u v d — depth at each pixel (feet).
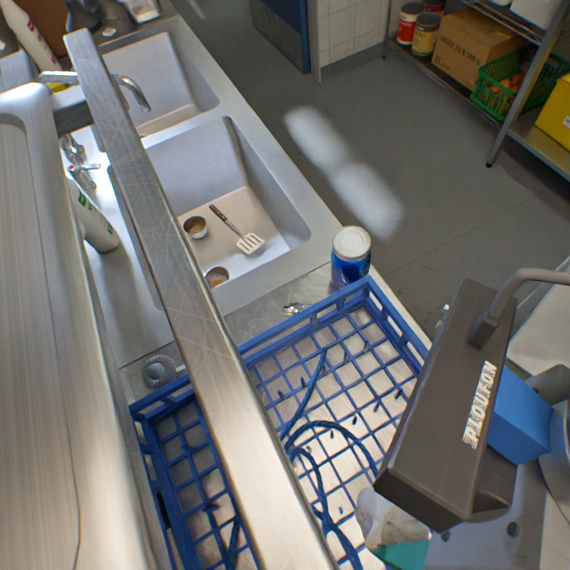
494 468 0.566
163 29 4.539
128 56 4.525
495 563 0.488
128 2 4.400
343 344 2.306
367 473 1.947
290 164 3.176
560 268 2.974
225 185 4.301
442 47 7.203
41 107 0.755
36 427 0.451
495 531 0.524
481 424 0.464
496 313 0.512
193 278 0.541
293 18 7.883
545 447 0.491
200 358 0.480
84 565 0.362
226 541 1.898
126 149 0.700
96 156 3.500
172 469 2.092
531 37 6.799
